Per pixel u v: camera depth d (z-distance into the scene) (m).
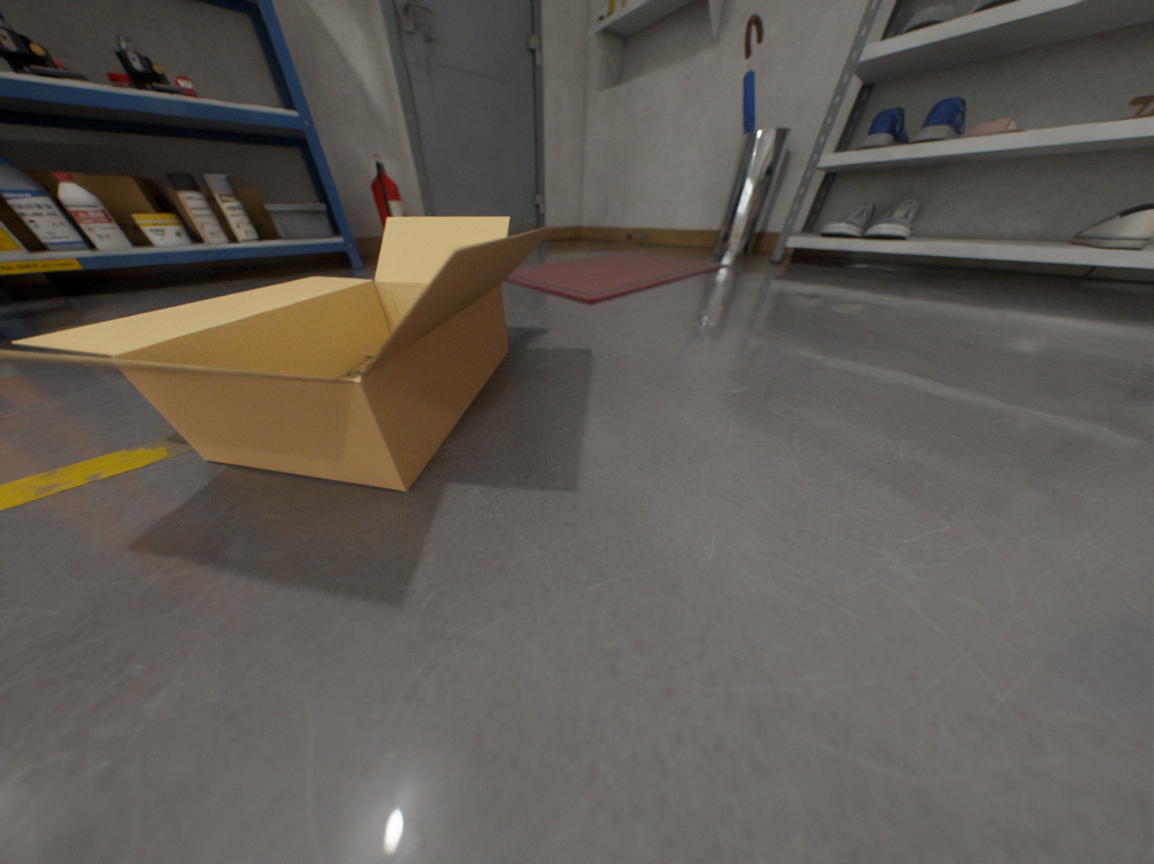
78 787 0.123
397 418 0.230
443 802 0.119
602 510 0.234
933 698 0.142
